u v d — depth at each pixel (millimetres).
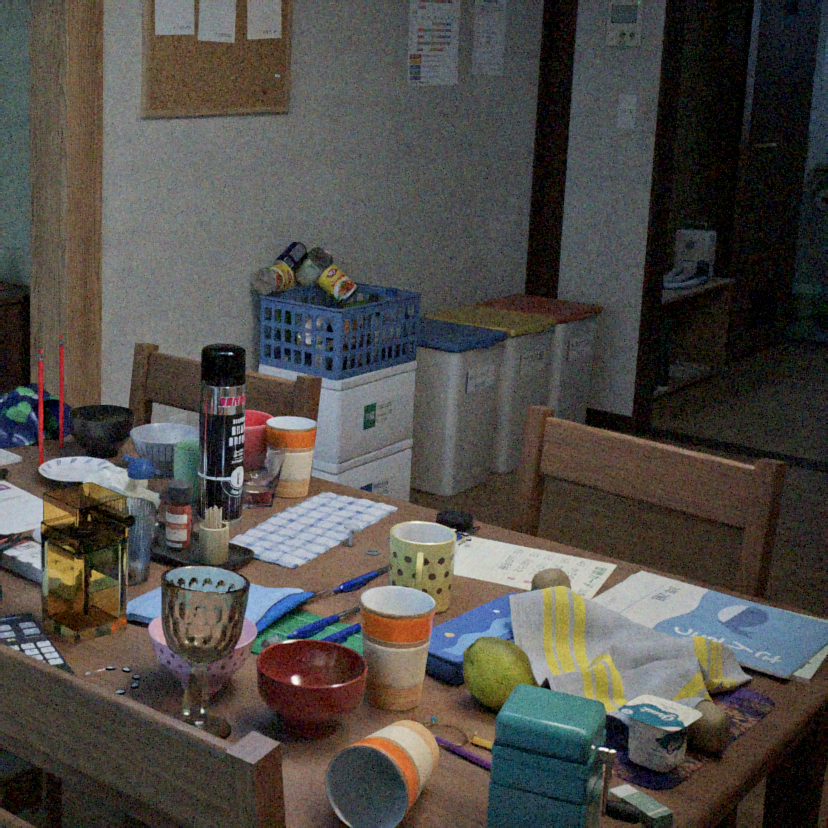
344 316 3791
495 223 5013
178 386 2471
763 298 6864
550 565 1844
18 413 2342
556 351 4751
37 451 2311
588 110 5078
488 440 4472
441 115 4646
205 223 3837
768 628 1630
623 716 1363
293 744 1361
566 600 1570
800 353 6544
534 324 4569
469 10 4681
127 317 3660
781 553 3922
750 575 1881
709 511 1931
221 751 1107
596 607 1576
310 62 4081
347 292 4058
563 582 1690
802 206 7383
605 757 1157
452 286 4855
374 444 3987
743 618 1658
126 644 1579
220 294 3928
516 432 4606
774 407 5537
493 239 5019
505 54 4896
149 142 3627
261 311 3969
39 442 2215
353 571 1812
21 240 3747
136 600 1681
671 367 5983
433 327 4476
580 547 3938
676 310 6165
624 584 1756
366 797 1254
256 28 3858
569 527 4101
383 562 1845
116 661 1535
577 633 1566
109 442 2252
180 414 3869
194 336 3871
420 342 4309
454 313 4718
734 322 6254
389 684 1426
